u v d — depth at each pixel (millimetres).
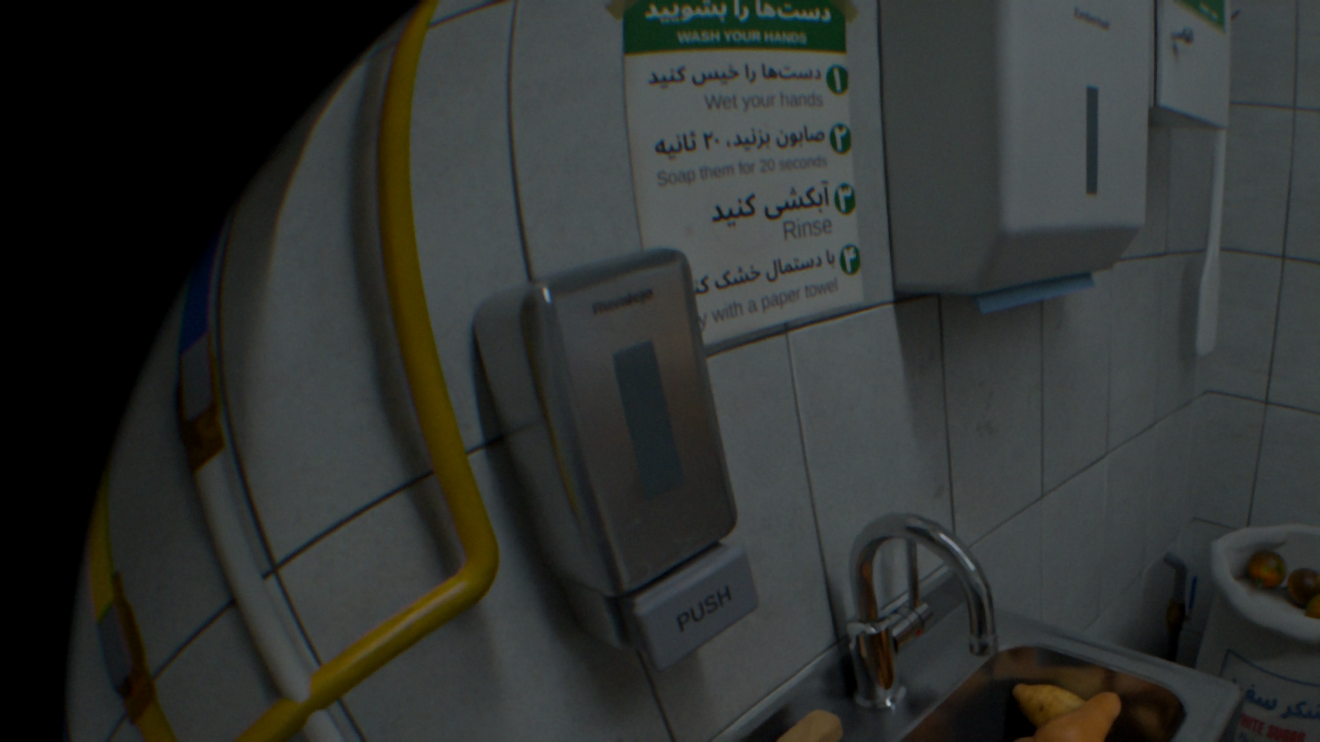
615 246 359
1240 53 941
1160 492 1372
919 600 730
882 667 692
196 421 147
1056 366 880
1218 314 1310
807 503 607
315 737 270
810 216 474
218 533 188
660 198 365
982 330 722
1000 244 517
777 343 508
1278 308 1243
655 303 326
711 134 368
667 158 353
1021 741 768
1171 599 1582
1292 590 1321
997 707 833
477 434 337
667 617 411
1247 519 1558
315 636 286
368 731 333
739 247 436
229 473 203
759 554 580
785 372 528
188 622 203
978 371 745
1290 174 1065
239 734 230
